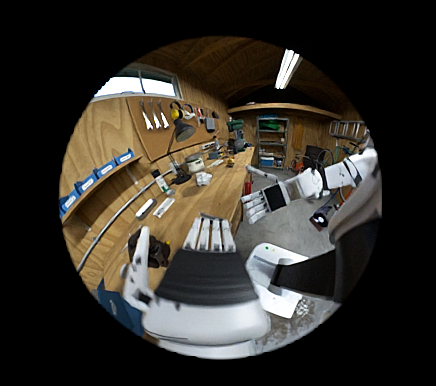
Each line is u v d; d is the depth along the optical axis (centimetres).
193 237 10.9
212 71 40.3
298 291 7.9
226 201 35.7
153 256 15.7
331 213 73.4
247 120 190.7
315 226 74.2
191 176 67.7
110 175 17.7
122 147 24.8
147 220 35.5
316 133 110.0
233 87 80.7
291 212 109.2
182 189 53.6
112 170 18.0
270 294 27.5
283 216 108.9
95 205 14.8
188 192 48.4
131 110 17.9
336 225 6.0
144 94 18.3
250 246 90.2
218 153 97.0
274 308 18.5
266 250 54.0
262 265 55.4
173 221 32.1
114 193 26.1
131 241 12.8
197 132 80.6
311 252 54.8
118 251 19.4
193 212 34.3
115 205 26.9
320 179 13.9
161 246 18.4
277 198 20.6
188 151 79.1
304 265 12.2
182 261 5.7
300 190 16.2
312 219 79.9
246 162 70.7
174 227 29.5
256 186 183.3
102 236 16.7
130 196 36.4
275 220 108.3
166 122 42.1
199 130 82.5
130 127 24.1
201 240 10.6
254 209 21.1
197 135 82.0
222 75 54.7
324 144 103.1
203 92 65.0
